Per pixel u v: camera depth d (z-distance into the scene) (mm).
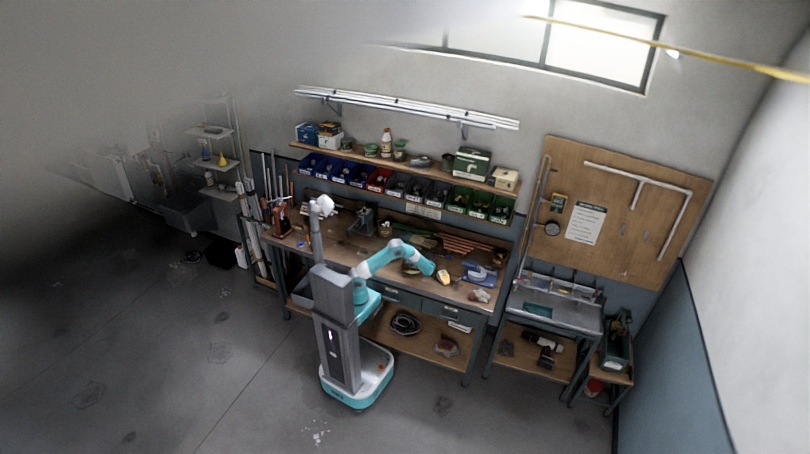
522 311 2363
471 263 2480
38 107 88
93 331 2794
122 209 4357
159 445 2131
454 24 439
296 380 2715
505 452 2350
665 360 2029
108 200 4512
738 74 1582
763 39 1475
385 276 2415
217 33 139
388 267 2486
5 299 2979
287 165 3037
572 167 2177
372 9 252
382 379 2540
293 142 2659
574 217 2338
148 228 4070
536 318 2347
